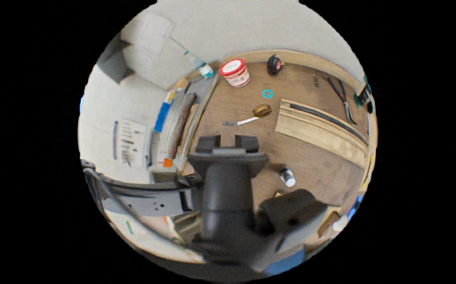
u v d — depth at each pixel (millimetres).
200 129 349
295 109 160
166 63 407
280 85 207
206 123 337
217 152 93
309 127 139
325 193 68
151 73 561
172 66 456
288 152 167
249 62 295
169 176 1694
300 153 149
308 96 152
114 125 445
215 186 69
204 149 98
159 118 656
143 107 906
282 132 170
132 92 622
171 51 277
